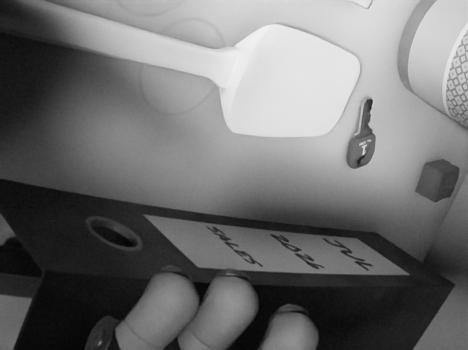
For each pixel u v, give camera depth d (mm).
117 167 376
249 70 396
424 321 511
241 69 393
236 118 400
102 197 374
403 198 574
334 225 524
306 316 187
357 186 527
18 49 315
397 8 492
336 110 460
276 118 425
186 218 408
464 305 619
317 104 448
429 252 651
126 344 169
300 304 396
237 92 395
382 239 553
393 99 522
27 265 329
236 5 398
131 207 382
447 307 628
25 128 329
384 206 560
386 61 503
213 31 393
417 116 549
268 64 407
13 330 318
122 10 349
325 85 447
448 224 648
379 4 479
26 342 274
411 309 488
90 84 349
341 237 510
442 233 649
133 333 170
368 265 476
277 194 471
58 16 316
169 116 390
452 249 640
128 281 302
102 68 351
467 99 466
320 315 415
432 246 651
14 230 288
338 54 442
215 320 180
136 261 322
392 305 467
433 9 495
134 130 376
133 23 356
